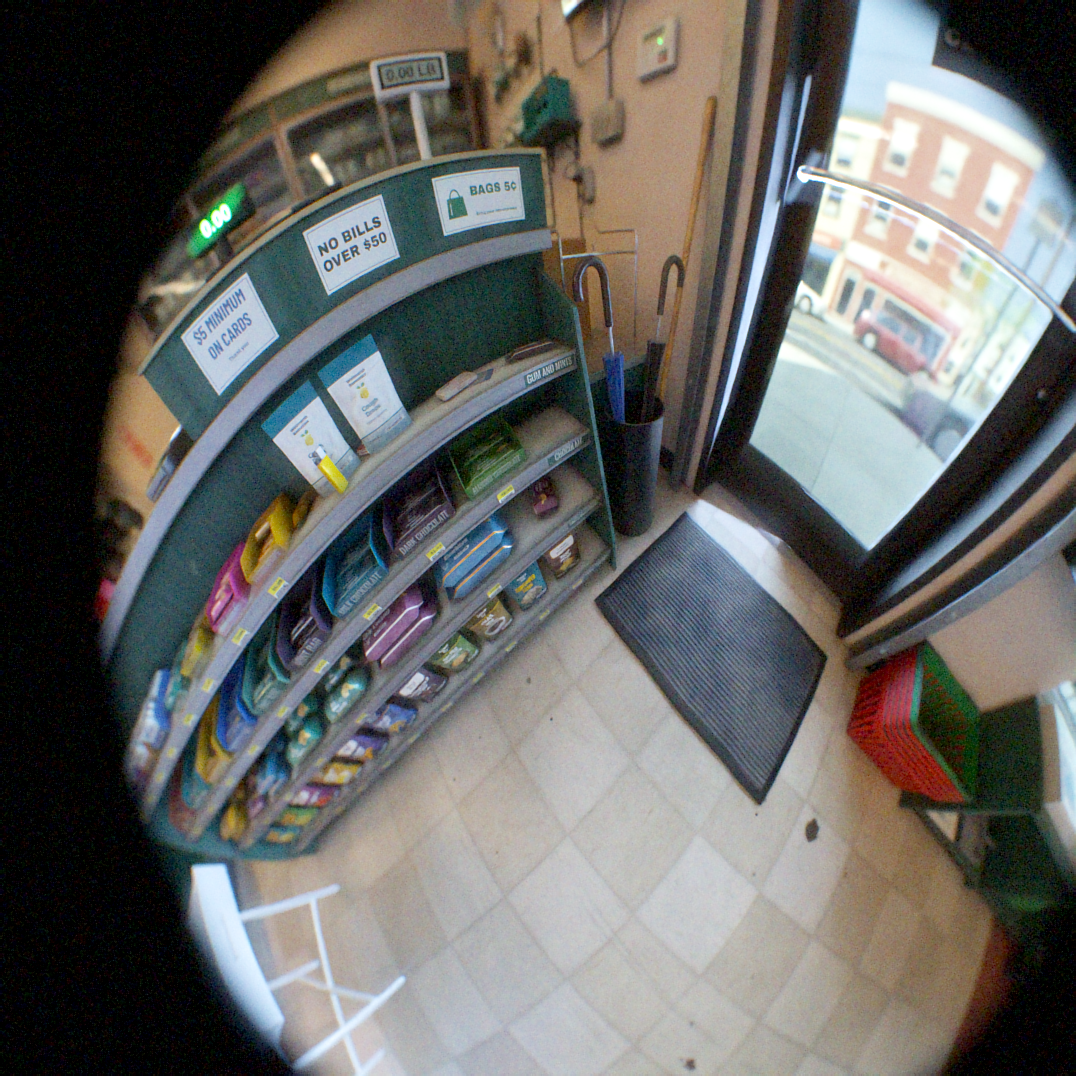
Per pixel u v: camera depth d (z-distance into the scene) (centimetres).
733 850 51.1
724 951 34.8
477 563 55.3
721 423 92.8
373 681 42.6
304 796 26.9
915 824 39.3
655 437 74.2
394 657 44.2
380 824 44.9
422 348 33.8
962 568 33.5
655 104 30.6
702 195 44.0
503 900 42.1
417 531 39.8
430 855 44.6
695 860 50.7
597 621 89.6
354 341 23.2
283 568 19.1
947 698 40.5
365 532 39.4
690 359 75.7
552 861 50.3
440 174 16.3
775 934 34.9
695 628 87.6
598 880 48.2
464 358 41.6
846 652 79.6
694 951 35.9
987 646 28.6
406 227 18.1
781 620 88.0
